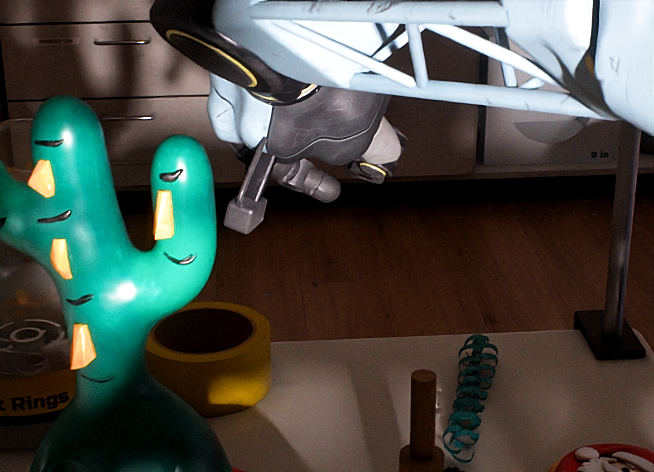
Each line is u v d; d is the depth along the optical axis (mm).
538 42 415
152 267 690
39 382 891
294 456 909
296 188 926
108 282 687
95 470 707
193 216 675
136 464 712
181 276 687
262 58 631
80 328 693
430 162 3265
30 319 974
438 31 469
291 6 544
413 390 712
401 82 559
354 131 789
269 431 940
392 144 861
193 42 647
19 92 3112
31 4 3030
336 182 932
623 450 887
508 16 418
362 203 3370
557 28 400
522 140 3342
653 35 366
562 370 1021
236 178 3242
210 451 738
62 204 669
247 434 936
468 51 3157
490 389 994
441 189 3371
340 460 904
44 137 658
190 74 3126
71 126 657
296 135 782
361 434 935
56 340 942
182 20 635
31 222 675
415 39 494
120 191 3305
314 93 759
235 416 960
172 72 3121
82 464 710
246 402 968
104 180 675
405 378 1011
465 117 3224
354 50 567
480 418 955
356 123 783
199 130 3185
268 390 991
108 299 688
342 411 965
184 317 1019
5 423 902
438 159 3263
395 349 1056
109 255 683
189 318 1021
